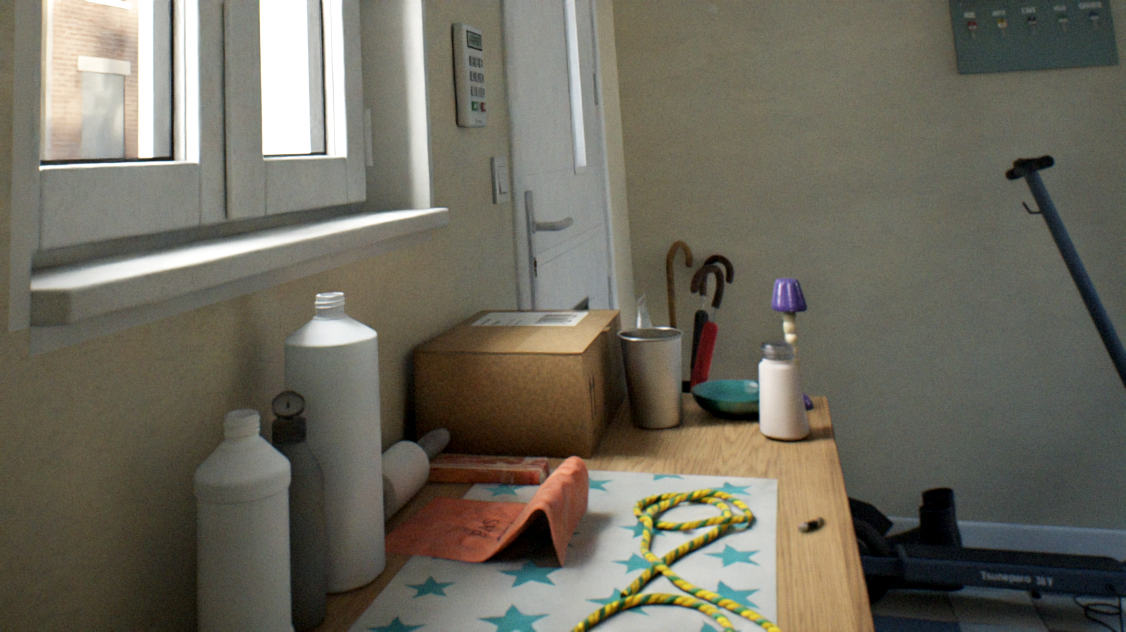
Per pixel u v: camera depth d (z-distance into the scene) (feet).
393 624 2.511
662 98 10.587
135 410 2.422
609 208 9.193
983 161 9.551
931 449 9.369
